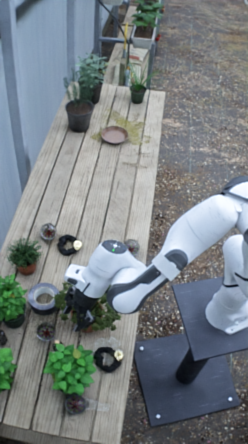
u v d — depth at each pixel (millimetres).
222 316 1508
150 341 2322
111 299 1106
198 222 1037
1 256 1732
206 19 5395
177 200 3058
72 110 2218
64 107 2437
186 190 3129
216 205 1022
